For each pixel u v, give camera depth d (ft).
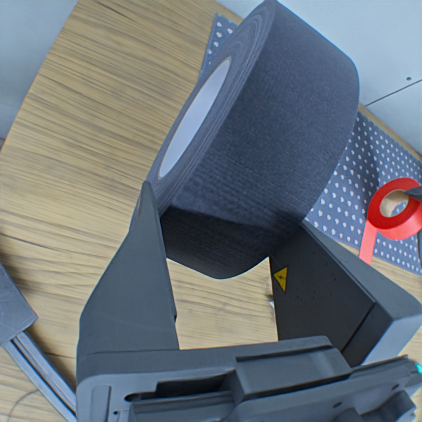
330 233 1.500
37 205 0.896
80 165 0.982
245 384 0.210
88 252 0.949
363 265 0.381
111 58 1.098
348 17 1.377
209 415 0.202
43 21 1.698
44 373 0.772
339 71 0.408
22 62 2.079
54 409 0.808
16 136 0.895
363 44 1.501
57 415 0.808
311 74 0.379
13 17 1.679
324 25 1.454
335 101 0.389
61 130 0.968
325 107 0.382
